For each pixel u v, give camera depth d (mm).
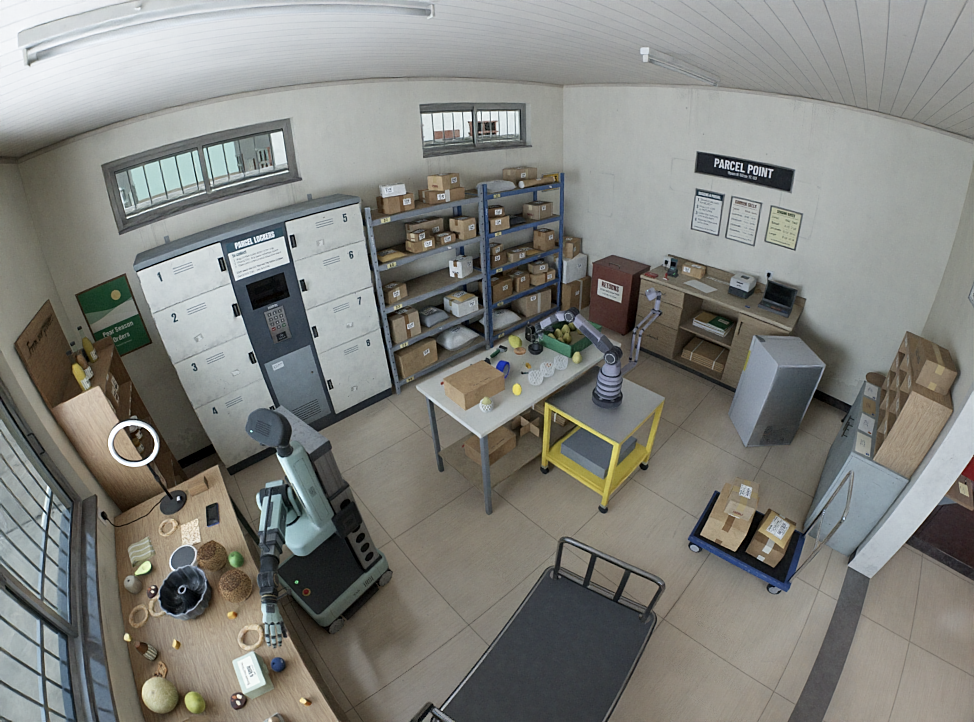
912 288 2476
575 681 1526
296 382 3134
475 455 2837
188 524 1680
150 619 1212
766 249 3484
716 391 3786
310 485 1623
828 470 2438
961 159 1749
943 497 1454
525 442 3033
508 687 1521
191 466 3065
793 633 1736
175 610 1266
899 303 2615
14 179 1344
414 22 1402
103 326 2226
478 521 2692
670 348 4093
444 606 2157
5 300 1148
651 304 4072
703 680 1636
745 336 3395
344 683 1720
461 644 1952
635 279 4415
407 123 3361
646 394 2683
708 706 1507
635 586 2198
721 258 3899
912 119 1920
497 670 1595
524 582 2284
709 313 4196
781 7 849
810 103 2571
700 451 3122
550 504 2793
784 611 1871
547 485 2944
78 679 745
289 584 1978
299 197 3000
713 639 1828
